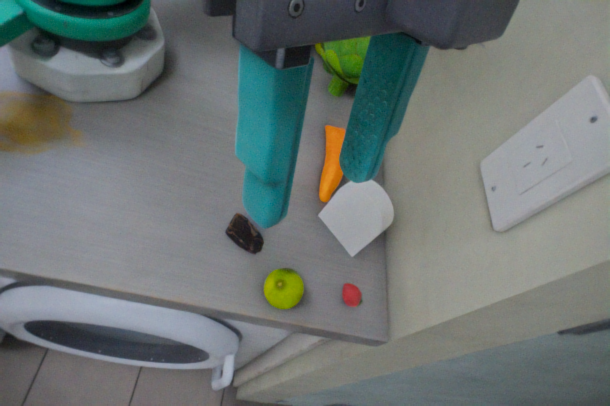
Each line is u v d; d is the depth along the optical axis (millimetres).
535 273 280
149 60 455
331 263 458
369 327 434
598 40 283
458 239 372
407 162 515
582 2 307
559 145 278
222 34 594
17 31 373
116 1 390
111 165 417
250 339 779
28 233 354
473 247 349
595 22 290
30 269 340
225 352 702
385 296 462
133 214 399
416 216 456
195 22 585
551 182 277
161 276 378
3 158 379
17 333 688
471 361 490
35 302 563
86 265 358
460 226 374
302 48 106
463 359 485
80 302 557
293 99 117
